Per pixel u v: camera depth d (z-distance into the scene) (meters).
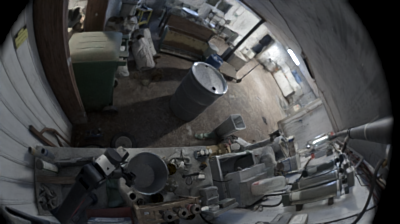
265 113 4.256
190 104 1.972
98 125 1.592
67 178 0.510
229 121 2.261
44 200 0.345
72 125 1.260
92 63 0.811
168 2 3.220
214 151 1.975
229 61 3.790
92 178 0.274
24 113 0.302
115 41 0.945
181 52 3.105
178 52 3.088
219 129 2.519
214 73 1.935
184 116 2.256
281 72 7.163
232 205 0.726
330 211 0.254
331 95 1.083
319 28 0.313
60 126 0.899
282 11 0.683
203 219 0.782
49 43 0.318
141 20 2.805
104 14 0.923
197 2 3.520
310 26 0.417
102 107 1.565
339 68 0.385
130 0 1.737
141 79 2.255
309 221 0.317
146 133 1.926
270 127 4.057
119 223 0.454
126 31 1.728
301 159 2.590
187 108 2.064
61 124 0.922
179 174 0.930
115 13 2.042
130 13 2.118
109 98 1.442
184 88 1.866
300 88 6.422
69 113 1.043
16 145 0.220
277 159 2.291
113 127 1.702
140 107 2.038
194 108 2.031
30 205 0.223
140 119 1.962
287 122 4.152
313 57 0.968
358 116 0.330
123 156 0.424
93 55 0.787
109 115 1.689
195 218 0.836
